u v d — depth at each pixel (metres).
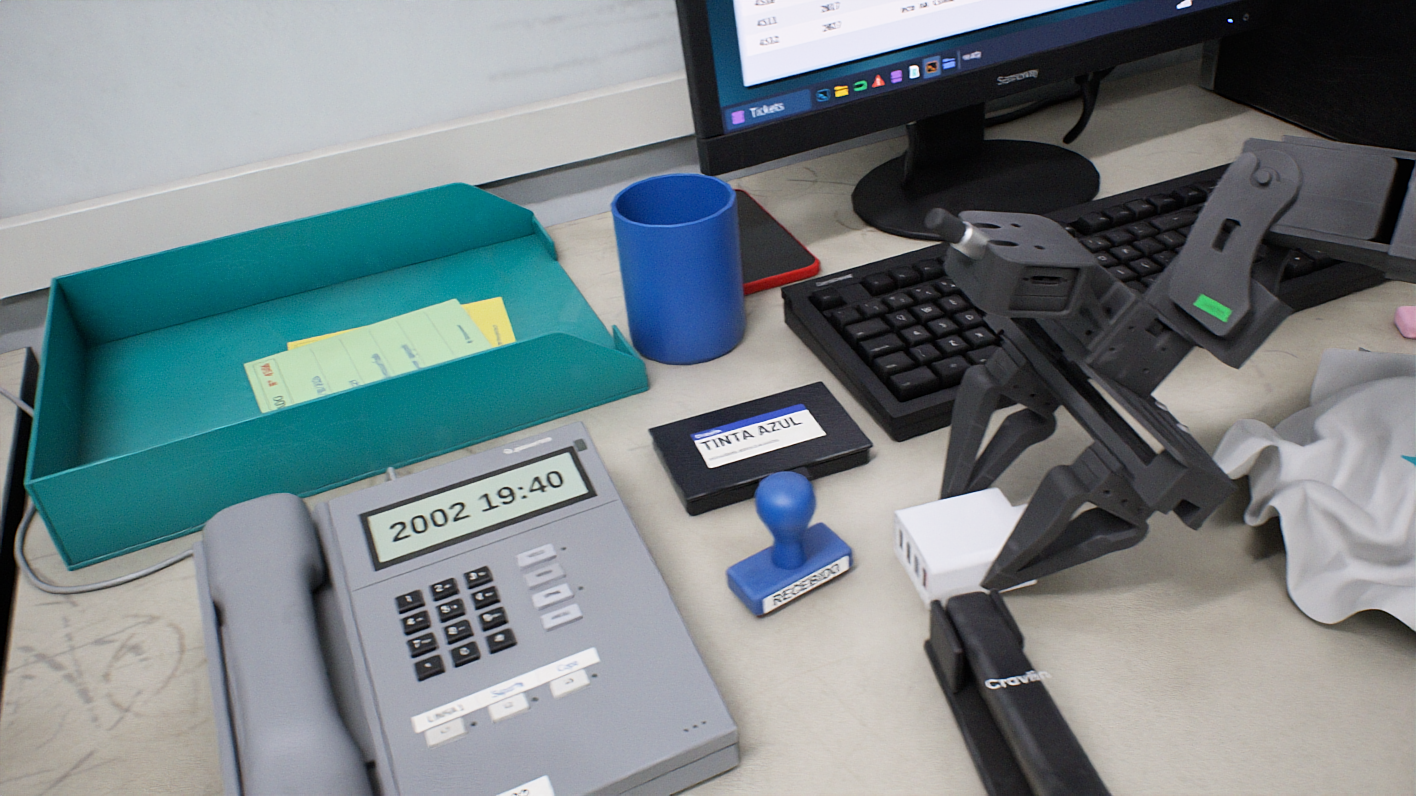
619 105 0.942
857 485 0.627
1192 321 0.493
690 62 0.727
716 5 0.721
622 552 0.531
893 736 0.487
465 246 0.893
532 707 0.471
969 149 0.946
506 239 0.905
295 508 0.529
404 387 0.647
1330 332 0.719
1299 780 0.456
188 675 0.547
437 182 0.909
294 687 0.446
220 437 0.615
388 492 0.560
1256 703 0.488
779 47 0.749
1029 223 0.479
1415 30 0.855
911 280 0.752
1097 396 0.539
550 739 0.460
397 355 0.768
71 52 0.779
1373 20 0.885
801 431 0.647
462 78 0.898
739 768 0.479
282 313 0.831
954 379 0.668
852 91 0.784
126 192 0.832
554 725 0.465
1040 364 0.539
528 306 0.814
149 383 0.764
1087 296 0.474
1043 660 0.516
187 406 0.737
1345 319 0.730
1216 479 0.465
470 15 0.878
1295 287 0.730
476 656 0.487
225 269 0.825
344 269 0.861
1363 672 0.498
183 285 0.818
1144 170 0.936
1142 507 0.501
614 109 0.942
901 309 0.726
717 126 0.747
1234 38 1.017
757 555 0.562
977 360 0.675
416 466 0.671
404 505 0.554
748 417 0.662
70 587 0.600
